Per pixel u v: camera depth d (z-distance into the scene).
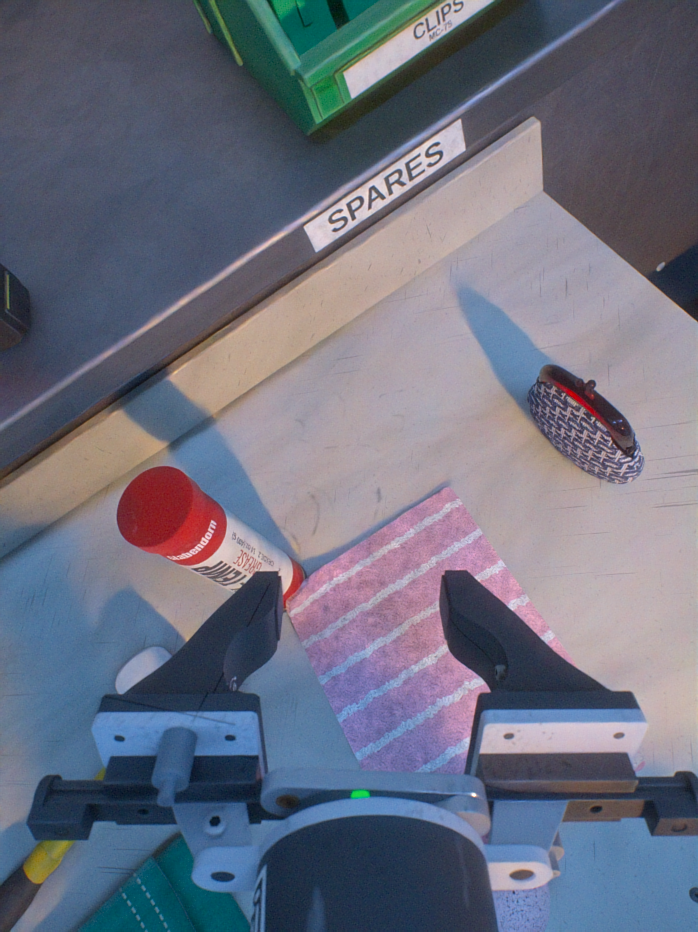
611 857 0.475
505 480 0.610
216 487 0.706
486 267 0.711
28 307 0.267
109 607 0.688
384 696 0.563
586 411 0.517
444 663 0.558
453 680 0.551
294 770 0.156
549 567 0.567
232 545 0.489
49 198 0.295
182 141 0.281
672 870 0.461
